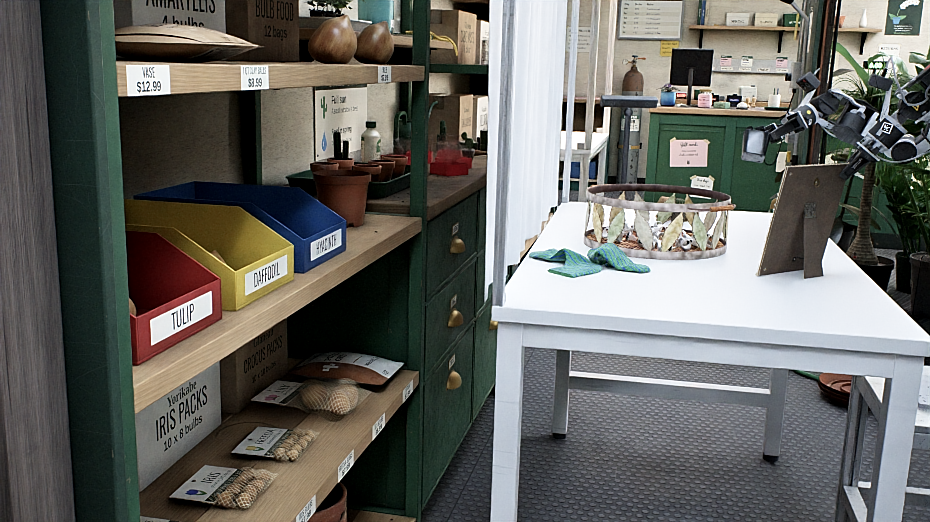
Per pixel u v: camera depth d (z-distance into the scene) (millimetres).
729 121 6509
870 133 1910
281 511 1457
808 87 2295
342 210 1883
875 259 4643
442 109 3408
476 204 2658
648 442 3020
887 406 1556
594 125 9288
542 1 2216
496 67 1599
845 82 8711
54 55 844
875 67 6449
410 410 2160
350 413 1866
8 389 830
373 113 3024
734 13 8618
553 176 2770
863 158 1910
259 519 1430
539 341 1645
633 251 2088
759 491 2694
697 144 6593
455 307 2487
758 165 6534
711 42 8898
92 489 936
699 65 6809
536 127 2258
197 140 1915
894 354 1530
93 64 842
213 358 1135
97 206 867
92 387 910
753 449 2990
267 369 1974
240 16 1687
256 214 1485
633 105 2765
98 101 853
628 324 1597
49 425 890
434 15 3295
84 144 856
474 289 2723
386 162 2313
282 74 1270
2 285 812
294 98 2387
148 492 1508
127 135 1668
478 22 3638
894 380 1538
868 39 8592
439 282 2285
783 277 1933
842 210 5145
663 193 6719
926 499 2400
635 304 1680
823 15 4117
